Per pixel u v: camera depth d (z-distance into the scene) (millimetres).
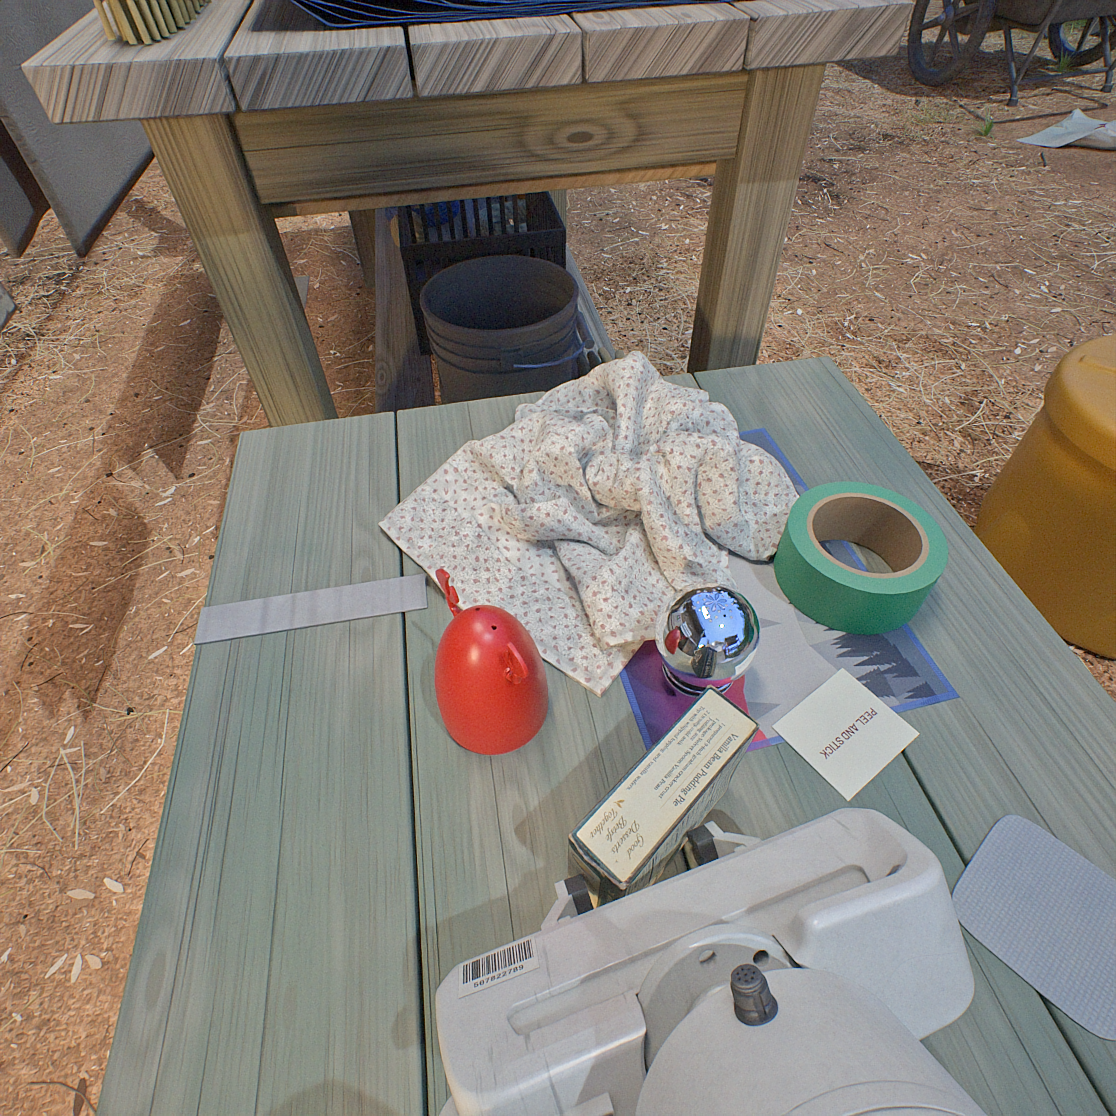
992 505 1172
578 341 1357
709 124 669
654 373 604
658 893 279
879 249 2134
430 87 550
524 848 389
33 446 1578
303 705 454
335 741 436
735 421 588
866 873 252
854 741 426
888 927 225
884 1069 155
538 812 403
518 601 501
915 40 3250
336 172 640
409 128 624
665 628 412
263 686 465
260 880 381
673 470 492
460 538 507
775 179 706
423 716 447
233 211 636
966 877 372
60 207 850
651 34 551
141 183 2672
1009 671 458
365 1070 323
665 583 508
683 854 395
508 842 392
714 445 489
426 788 414
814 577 465
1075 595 1077
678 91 642
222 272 675
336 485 599
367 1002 341
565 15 575
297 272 2128
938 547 469
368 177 648
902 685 452
